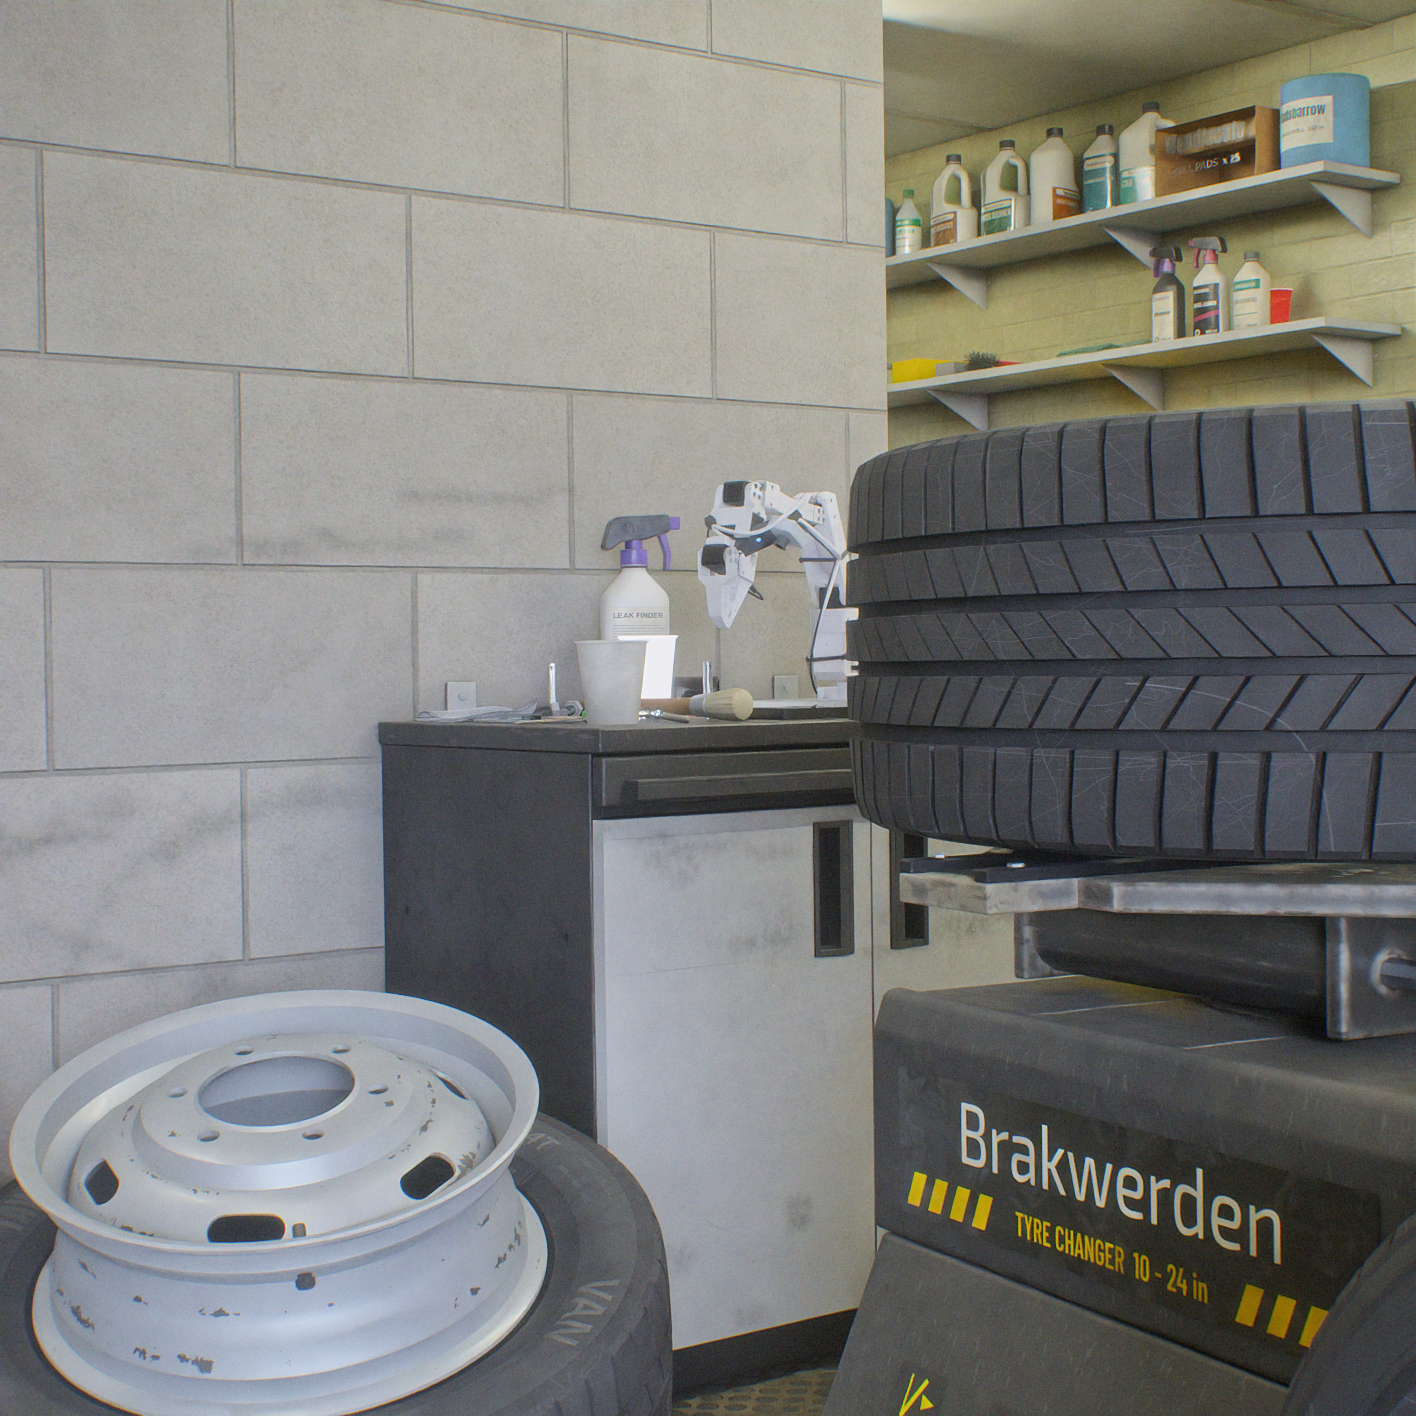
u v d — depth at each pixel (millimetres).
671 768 2431
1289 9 5005
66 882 2529
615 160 2949
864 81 3193
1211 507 1220
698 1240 2457
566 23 2903
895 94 5732
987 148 6149
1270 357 5406
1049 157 5713
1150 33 5198
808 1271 2546
